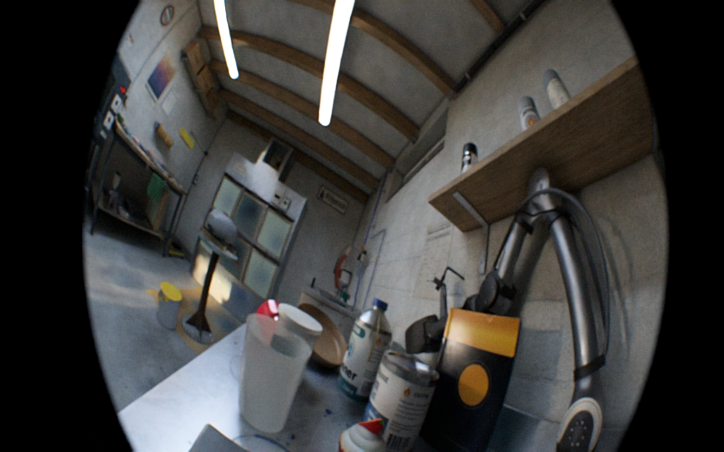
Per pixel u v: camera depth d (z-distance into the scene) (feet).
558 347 0.578
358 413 0.899
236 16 2.857
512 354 0.626
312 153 9.440
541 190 0.712
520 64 1.491
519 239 0.979
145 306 1.348
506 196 1.236
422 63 3.329
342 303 4.211
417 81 4.207
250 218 7.315
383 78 4.539
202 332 3.349
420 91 4.426
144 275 1.817
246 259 6.926
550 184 0.677
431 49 3.293
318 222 9.675
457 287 1.837
